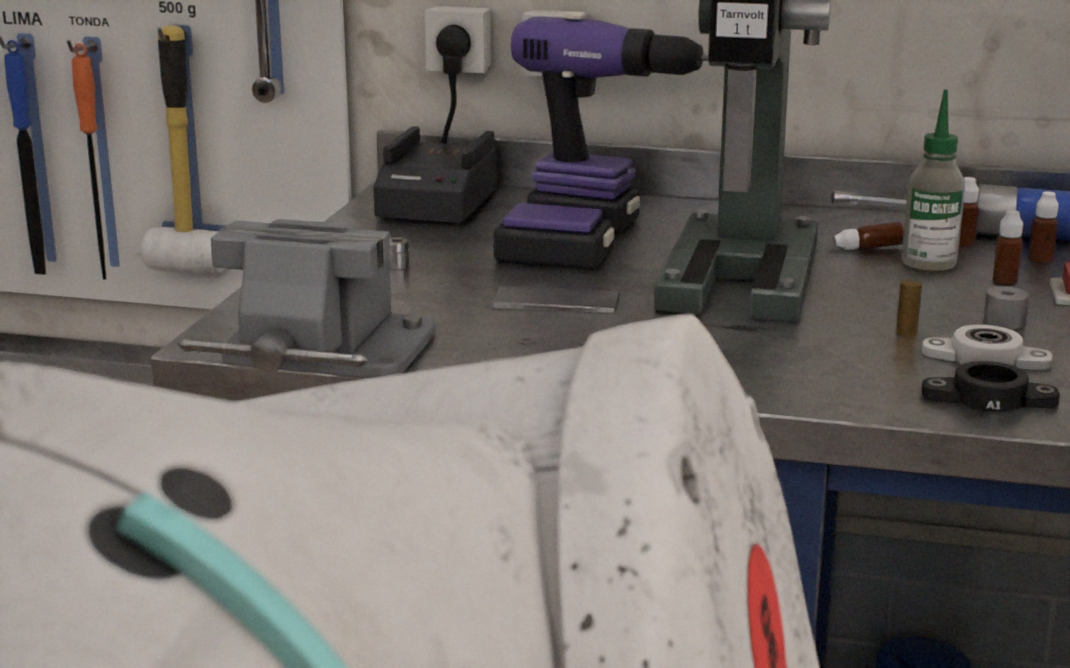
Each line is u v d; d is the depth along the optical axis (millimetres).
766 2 1386
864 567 2003
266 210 2002
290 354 1257
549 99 1720
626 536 206
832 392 1306
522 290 1530
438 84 1911
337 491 169
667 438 218
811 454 1265
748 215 1600
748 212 1599
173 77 1921
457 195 1742
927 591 1994
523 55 1696
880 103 1795
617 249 1674
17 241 2105
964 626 2000
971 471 1239
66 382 163
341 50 1902
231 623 142
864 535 1987
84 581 135
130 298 2096
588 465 212
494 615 188
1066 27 1719
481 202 1819
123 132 2009
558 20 1692
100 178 2041
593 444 215
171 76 1921
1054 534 1933
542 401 231
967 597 1984
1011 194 1689
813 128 1824
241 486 158
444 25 1839
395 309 1495
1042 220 1618
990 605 1981
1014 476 1232
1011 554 1950
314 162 1962
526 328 1448
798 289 1463
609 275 1592
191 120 1981
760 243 1597
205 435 161
